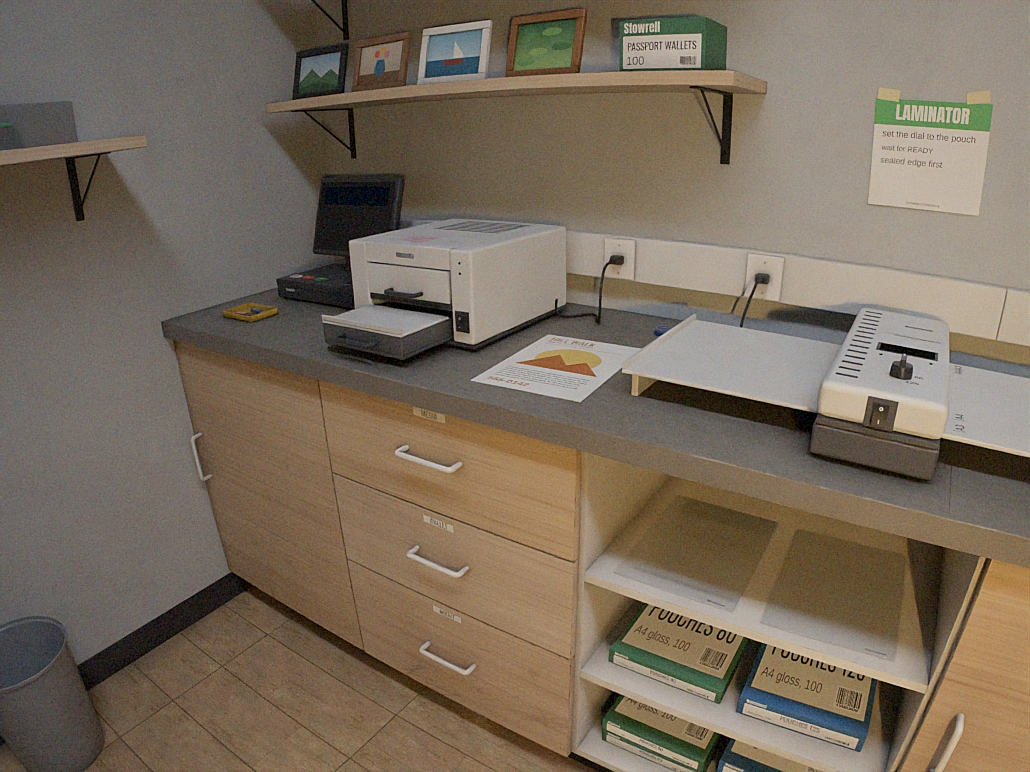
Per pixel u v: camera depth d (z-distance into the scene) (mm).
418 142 1717
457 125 1632
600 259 1512
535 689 1305
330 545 1536
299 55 1644
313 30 1762
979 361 1160
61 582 1480
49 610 1460
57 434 1417
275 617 1897
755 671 1156
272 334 1449
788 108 1199
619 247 1465
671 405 1048
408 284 1319
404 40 1449
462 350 1312
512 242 1316
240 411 1556
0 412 1290
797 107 1189
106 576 1589
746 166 1288
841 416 829
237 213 1719
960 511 735
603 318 1505
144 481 1646
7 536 1346
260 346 1372
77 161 1318
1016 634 735
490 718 1435
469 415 1097
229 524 1816
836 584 1076
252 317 1543
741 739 1079
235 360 1491
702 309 1456
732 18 1189
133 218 1470
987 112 1002
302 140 1839
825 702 1072
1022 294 1047
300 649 1776
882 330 1032
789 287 1296
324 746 1470
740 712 1118
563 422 998
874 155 1140
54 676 1243
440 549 1306
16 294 1272
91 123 1321
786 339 1195
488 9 1464
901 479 812
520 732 1392
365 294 1401
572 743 1339
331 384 1314
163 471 1691
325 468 1431
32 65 1181
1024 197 1018
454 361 1253
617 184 1460
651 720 1320
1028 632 725
